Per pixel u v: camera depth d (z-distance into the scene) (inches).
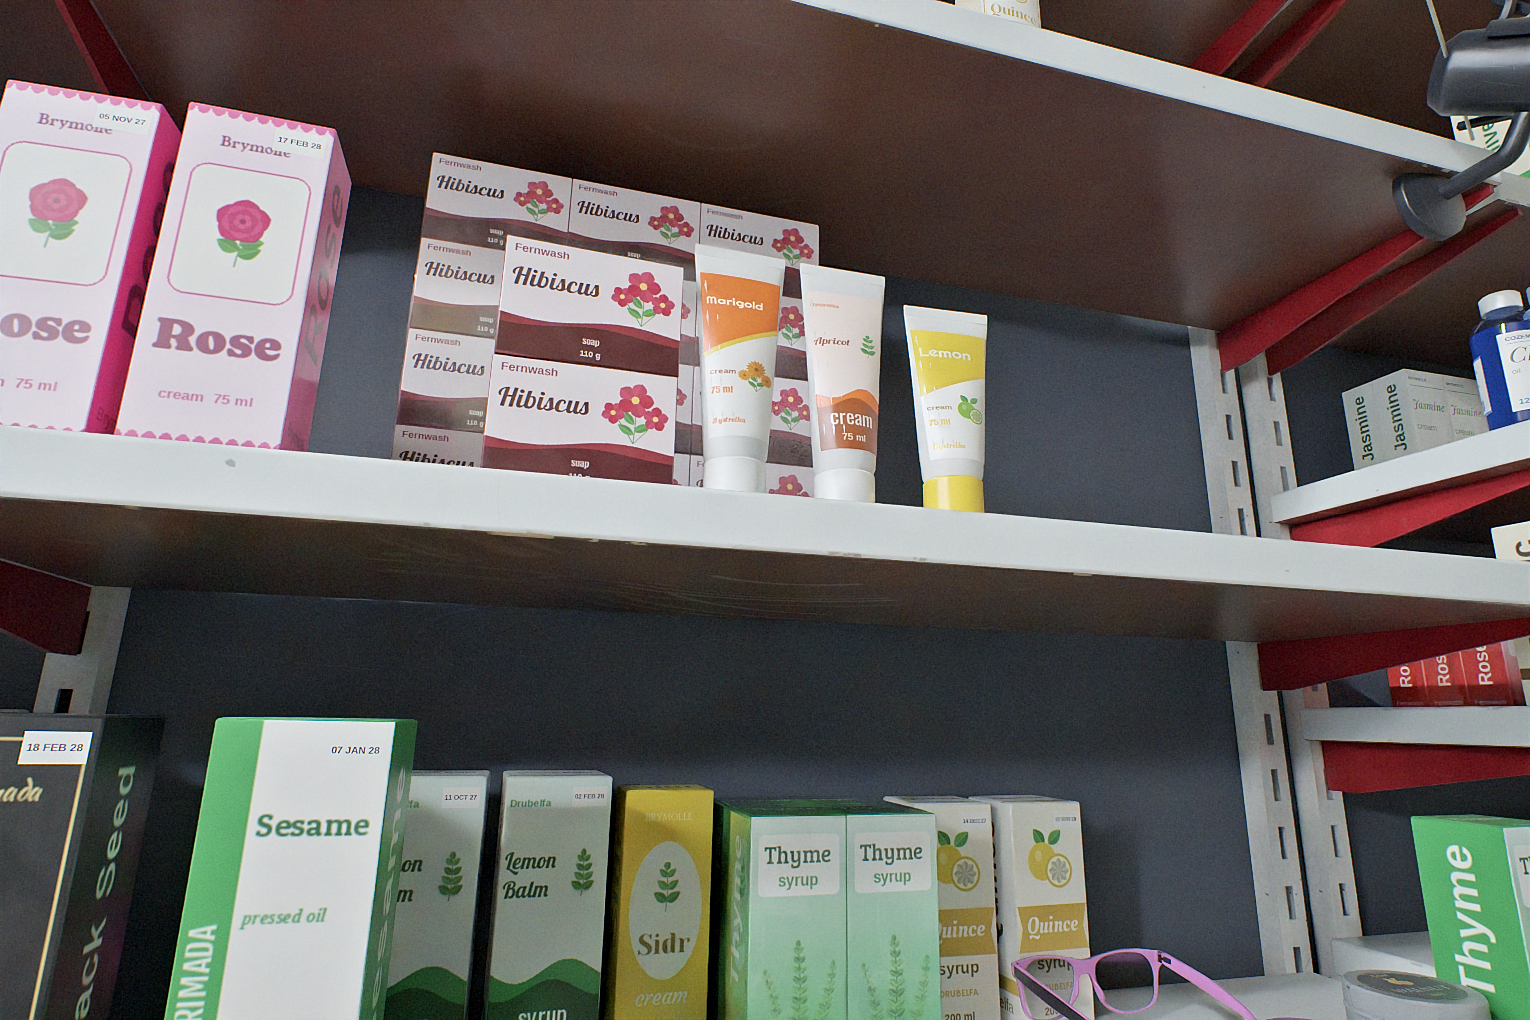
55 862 12.39
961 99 22.02
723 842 22.45
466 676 24.66
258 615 23.53
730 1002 20.42
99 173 14.68
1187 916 29.28
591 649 25.83
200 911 12.61
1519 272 30.24
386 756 13.76
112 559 17.63
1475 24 35.27
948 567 16.97
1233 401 34.32
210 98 22.38
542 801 20.81
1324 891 30.23
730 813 21.99
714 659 26.82
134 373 13.86
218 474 13.44
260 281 14.79
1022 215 27.04
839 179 25.38
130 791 14.14
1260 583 18.82
